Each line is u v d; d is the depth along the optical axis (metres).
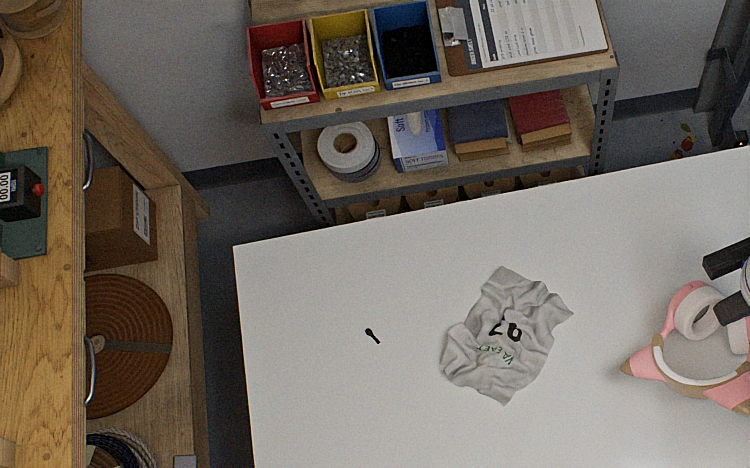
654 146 2.432
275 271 1.526
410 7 1.573
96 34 1.721
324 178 1.893
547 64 1.609
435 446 1.420
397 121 1.867
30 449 1.259
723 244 1.557
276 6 1.647
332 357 1.471
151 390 1.947
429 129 1.862
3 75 1.453
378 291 1.515
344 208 2.239
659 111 2.465
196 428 1.942
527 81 1.598
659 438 1.430
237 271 1.525
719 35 2.123
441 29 1.630
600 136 1.845
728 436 1.433
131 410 1.930
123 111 1.847
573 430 1.433
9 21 1.487
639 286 1.526
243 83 1.965
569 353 1.480
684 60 2.244
